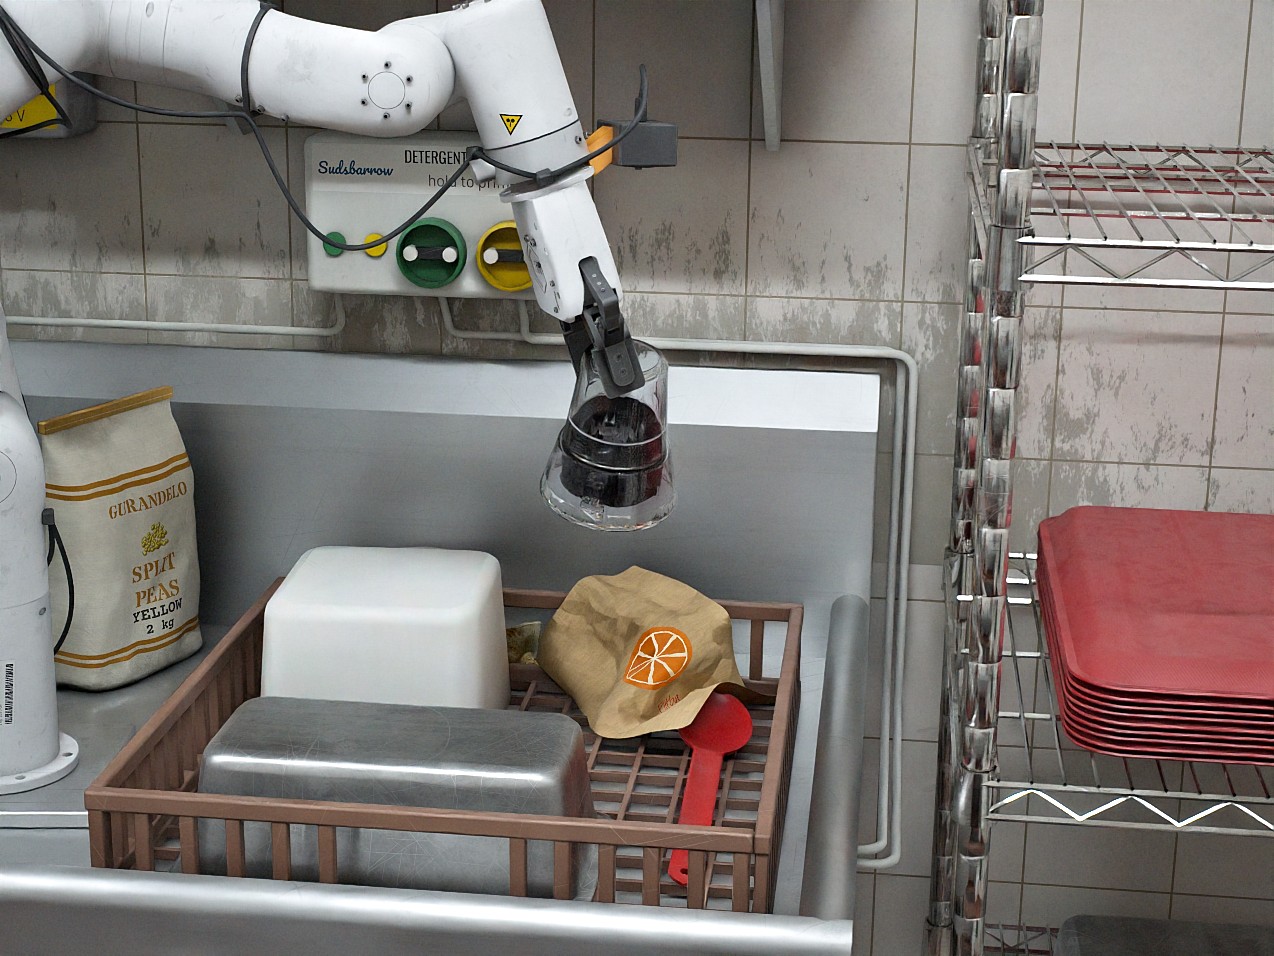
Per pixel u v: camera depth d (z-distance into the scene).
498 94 1.553
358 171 1.993
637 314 2.090
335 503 2.123
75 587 1.953
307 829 1.575
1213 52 1.956
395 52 1.504
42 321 2.132
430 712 1.658
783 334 2.076
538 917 1.438
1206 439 2.054
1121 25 1.960
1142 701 1.569
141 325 2.120
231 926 1.462
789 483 2.060
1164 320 2.028
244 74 1.524
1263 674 1.573
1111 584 1.749
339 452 2.108
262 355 2.132
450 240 1.998
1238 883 2.173
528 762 1.567
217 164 2.101
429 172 1.985
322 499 2.124
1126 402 2.054
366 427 2.098
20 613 1.719
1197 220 1.504
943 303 2.049
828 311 2.066
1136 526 1.910
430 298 2.110
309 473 2.118
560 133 1.568
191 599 2.062
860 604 2.062
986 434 1.486
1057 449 2.073
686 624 1.924
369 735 1.612
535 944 1.437
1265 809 2.148
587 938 1.432
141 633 2.010
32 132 2.027
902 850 2.209
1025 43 1.407
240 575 2.157
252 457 2.121
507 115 1.557
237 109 2.032
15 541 1.700
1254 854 2.162
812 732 1.921
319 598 1.793
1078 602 1.729
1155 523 1.920
